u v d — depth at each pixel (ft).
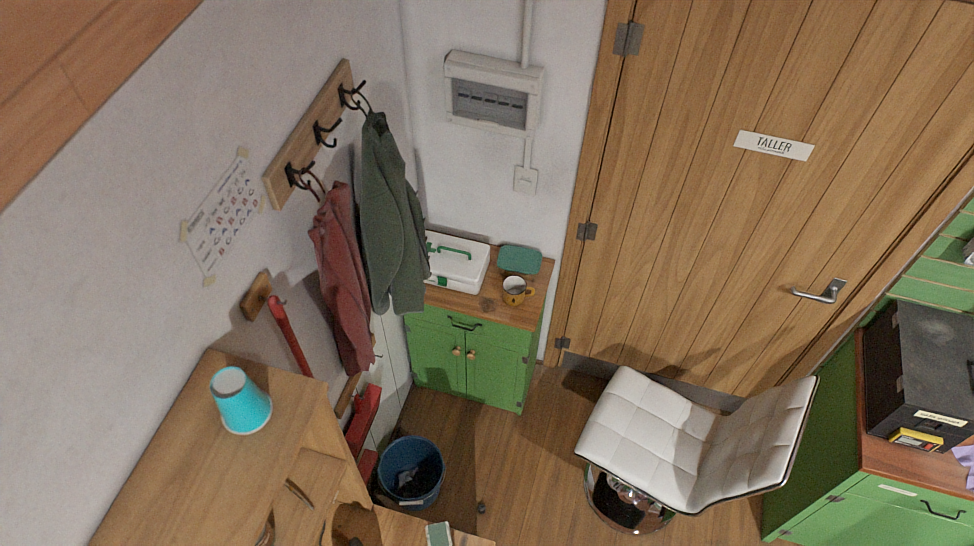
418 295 6.644
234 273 4.263
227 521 3.528
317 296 5.675
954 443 6.341
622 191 6.907
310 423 3.897
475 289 7.696
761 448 6.490
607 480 9.182
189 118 3.446
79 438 3.216
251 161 4.134
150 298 3.494
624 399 8.039
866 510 7.209
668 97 5.837
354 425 7.188
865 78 5.168
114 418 3.440
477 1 5.625
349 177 5.722
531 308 7.709
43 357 2.871
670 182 6.617
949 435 6.258
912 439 6.363
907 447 6.584
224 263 4.118
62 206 2.775
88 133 2.815
